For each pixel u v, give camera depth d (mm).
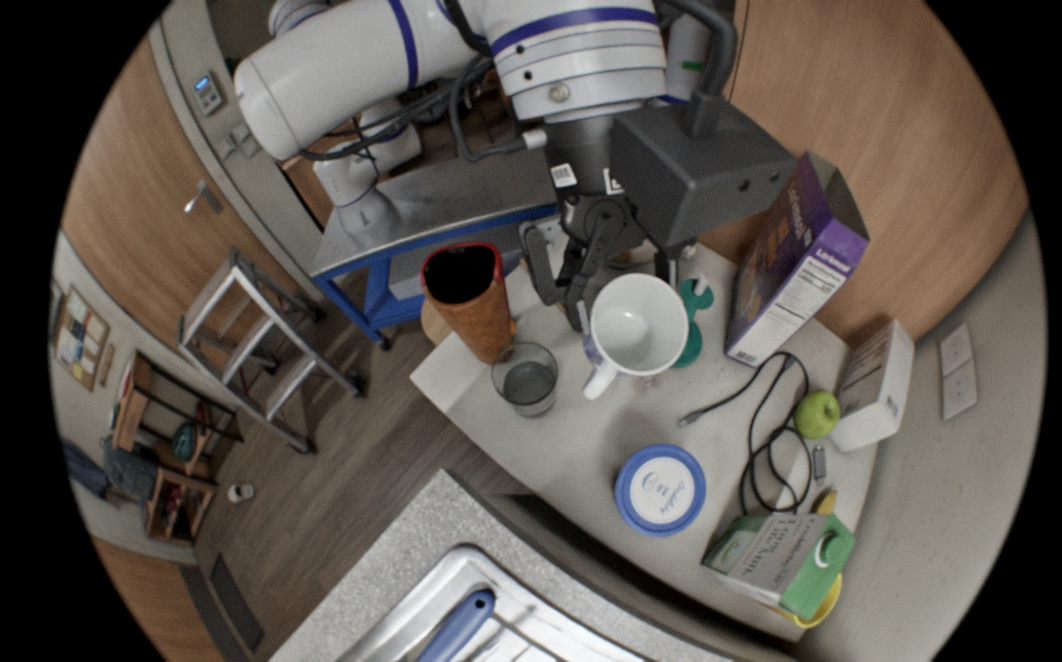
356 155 735
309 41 89
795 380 412
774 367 428
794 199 286
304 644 130
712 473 363
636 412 417
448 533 209
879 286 336
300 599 734
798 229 264
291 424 1175
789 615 166
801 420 351
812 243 227
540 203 890
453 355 479
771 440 362
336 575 832
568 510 359
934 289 224
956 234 137
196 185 581
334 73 115
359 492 1027
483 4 95
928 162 132
